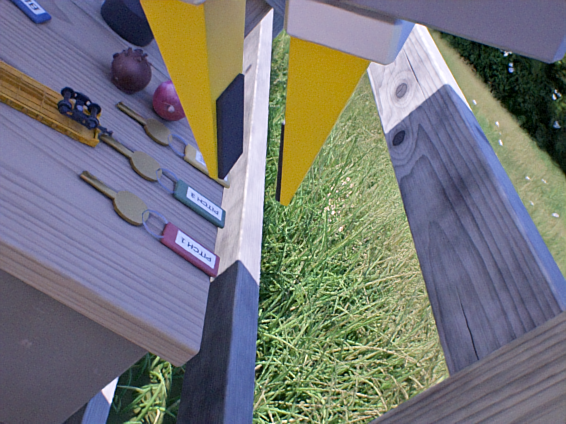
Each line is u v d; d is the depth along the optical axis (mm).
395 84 703
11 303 340
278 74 3392
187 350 342
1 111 348
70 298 318
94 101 424
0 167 321
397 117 651
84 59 449
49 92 385
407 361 2052
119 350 364
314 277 2004
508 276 400
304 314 1848
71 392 389
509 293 391
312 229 2294
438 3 99
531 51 98
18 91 361
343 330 2026
